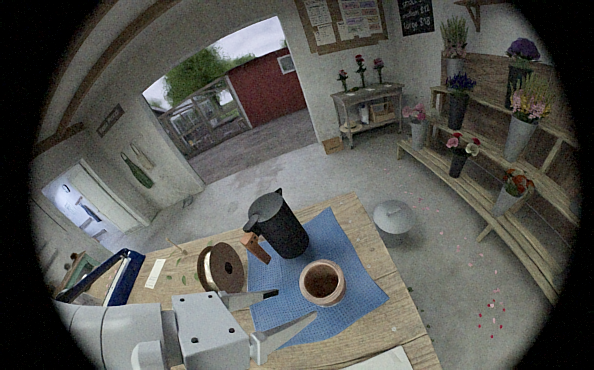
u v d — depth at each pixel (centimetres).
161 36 122.0
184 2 91.9
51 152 83.9
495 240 77.3
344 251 36.7
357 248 36.4
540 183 44.7
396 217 97.5
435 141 176.3
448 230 102.6
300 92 490.2
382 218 101.8
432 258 93.6
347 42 175.2
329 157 237.6
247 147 394.8
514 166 61.6
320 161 236.7
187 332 9.0
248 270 39.8
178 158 242.8
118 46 78.0
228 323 11.9
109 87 131.9
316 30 161.5
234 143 472.2
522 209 77.4
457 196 119.9
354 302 27.3
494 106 72.4
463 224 99.8
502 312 44.5
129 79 139.6
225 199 240.0
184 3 93.5
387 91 181.5
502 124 87.2
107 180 192.0
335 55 187.1
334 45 176.9
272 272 37.8
